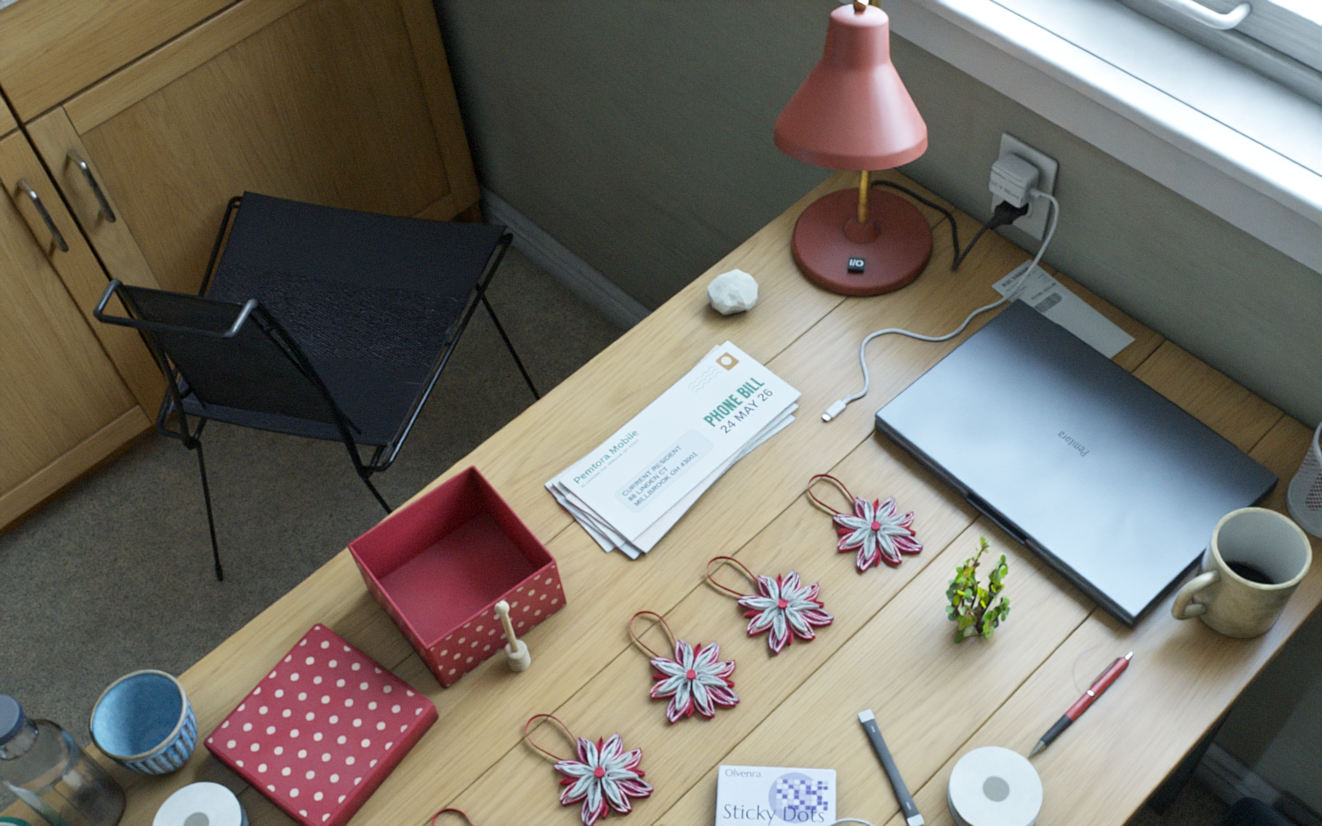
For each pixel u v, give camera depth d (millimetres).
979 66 1447
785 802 1223
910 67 1549
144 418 2334
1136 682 1284
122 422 2305
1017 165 1484
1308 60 1275
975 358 1475
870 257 1570
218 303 1655
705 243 2142
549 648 1343
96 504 2399
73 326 2138
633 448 1455
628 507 1414
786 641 1331
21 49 1824
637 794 1247
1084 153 1432
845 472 1435
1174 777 1868
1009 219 1524
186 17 1965
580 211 2402
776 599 1343
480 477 1366
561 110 2227
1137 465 1386
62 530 2373
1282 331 1380
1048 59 1343
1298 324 1359
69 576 2319
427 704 1288
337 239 2122
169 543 2343
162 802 1280
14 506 2247
